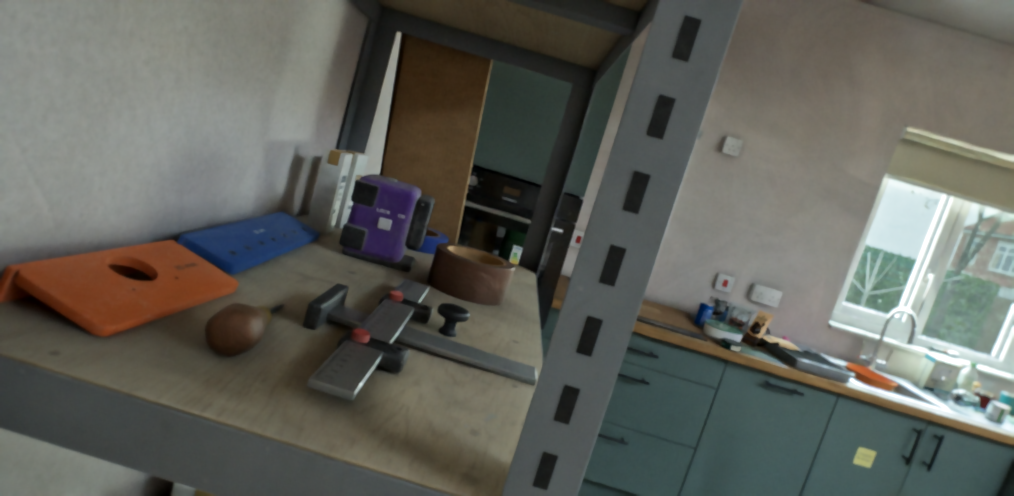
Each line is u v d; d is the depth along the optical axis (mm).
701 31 267
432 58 1013
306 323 459
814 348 2982
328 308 478
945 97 2817
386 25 993
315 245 734
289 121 774
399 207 720
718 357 2423
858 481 2453
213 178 626
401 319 504
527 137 2361
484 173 2360
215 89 580
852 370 2674
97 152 447
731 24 266
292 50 721
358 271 673
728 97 2866
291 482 304
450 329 542
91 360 323
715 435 2461
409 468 311
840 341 2972
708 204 2927
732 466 2472
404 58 1016
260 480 304
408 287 612
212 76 568
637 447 2483
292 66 734
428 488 302
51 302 350
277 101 722
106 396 303
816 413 2429
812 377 2373
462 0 783
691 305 2988
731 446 2463
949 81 2808
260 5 617
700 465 2478
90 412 305
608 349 285
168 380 326
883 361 2973
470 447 352
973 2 2482
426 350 482
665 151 273
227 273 532
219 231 583
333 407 351
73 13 389
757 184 2905
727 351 2378
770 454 2458
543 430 291
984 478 2426
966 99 2814
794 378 2377
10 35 349
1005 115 2813
